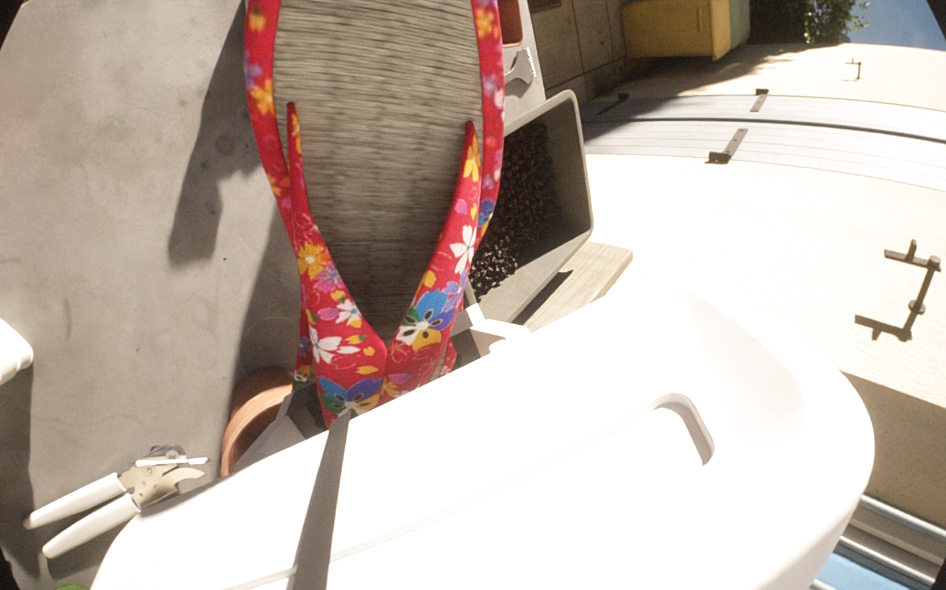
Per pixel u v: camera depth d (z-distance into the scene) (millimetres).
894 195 542
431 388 92
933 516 288
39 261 180
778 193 683
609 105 1774
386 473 73
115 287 224
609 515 52
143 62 202
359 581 57
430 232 125
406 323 103
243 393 281
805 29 2246
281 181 93
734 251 586
